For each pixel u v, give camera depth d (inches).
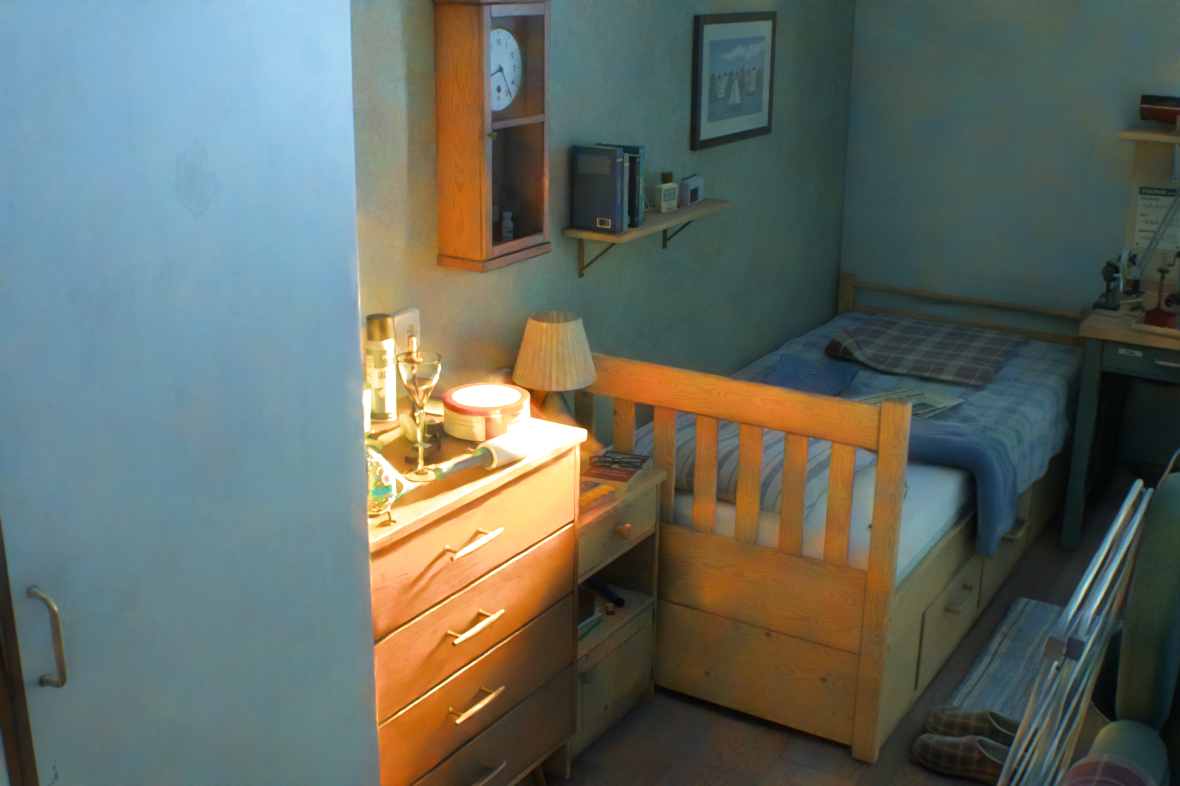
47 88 53.39
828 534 117.76
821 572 118.83
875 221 192.80
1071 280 179.63
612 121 136.42
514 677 103.99
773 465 125.19
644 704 130.63
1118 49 169.19
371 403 107.22
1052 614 148.15
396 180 109.41
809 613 120.50
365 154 105.70
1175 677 82.35
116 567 60.55
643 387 124.30
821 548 119.65
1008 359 169.51
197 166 60.82
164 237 59.88
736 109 158.47
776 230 175.69
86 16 54.37
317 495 71.58
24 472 55.48
